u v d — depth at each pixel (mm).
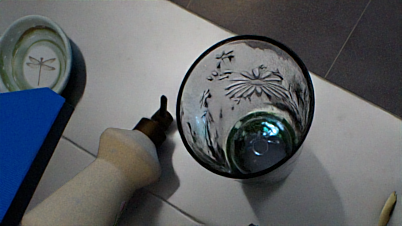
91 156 370
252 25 1235
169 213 353
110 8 353
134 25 348
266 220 331
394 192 288
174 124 346
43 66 366
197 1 1275
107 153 296
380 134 303
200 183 344
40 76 368
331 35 1177
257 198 331
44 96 54
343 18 1164
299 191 322
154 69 347
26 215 276
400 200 303
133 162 295
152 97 349
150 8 343
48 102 54
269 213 330
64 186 287
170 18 339
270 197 329
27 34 363
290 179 323
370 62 1154
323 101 312
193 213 347
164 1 340
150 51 346
